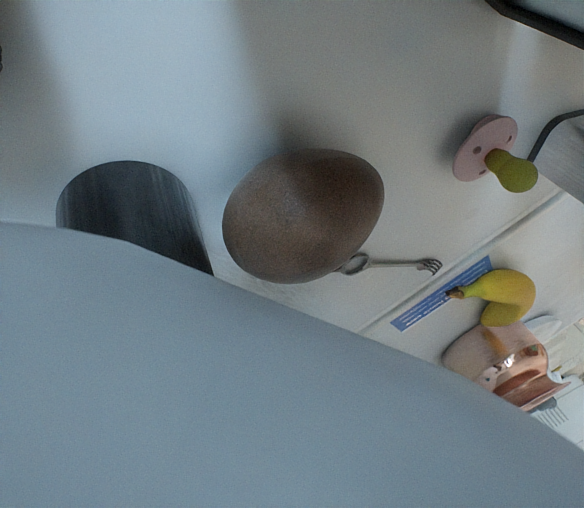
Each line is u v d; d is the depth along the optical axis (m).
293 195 0.142
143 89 0.135
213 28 0.129
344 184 0.148
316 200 0.142
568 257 0.445
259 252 0.148
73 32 0.115
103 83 0.129
